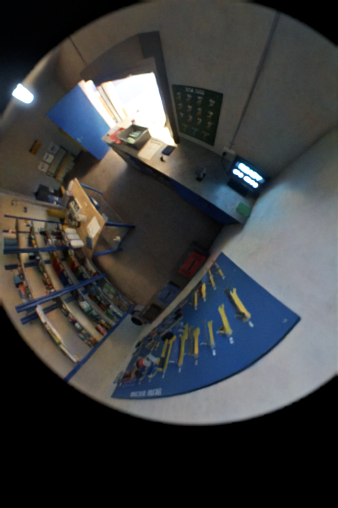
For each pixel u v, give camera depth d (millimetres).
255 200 1061
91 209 1125
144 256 1890
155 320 1221
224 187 1081
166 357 264
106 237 1726
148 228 1978
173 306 1124
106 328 709
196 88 476
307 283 161
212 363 134
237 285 459
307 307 111
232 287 482
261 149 731
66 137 1474
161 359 227
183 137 1186
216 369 104
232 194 1070
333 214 175
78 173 2246
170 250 1915
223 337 230
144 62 263
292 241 328
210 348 209
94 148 1828
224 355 147
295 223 361
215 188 1080
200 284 807
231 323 273
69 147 1790
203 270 1245
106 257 1860
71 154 1870
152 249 1915
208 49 173
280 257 344
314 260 183
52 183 1708
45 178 1357
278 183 725
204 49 177
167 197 2071
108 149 2258
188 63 292
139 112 1339
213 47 155
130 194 2088
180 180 1094
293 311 138
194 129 942
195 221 1999
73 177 2232
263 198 897
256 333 160
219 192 1073
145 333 989
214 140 961
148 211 2029
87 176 2206
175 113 840
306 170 402
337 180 178
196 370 124
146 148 1171
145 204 2051
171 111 800
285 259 311
